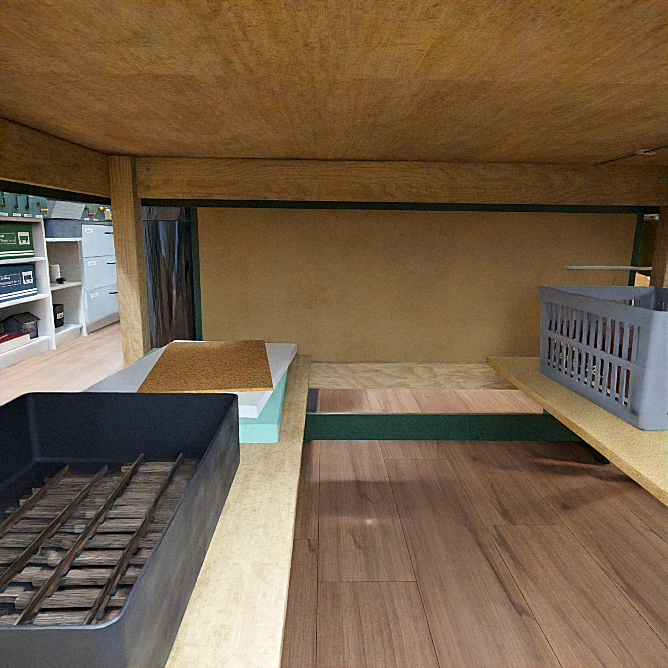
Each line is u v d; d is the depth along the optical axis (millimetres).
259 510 561
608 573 986
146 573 311
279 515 551
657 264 1259
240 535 514
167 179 1179
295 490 605
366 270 1317
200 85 599
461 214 1292
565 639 823
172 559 366
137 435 663
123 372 922
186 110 723
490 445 1582
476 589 936
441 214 1291
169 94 640
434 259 1315
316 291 1326
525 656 788
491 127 808
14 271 2447
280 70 539
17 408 626
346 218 1288
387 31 432
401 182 1191
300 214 1283
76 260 3039
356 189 1193
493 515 1185
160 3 385
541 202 1208
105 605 376
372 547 1058
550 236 1308
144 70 546
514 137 887
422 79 564
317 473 1381
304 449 1534
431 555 1034
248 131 866
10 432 613
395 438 1439
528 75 545
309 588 933
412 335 1356
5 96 660
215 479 512
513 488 1314
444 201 1203
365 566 997
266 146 1013
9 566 431
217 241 1293
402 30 430
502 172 1191
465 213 1291
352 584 945
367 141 944
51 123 823
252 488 609
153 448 667
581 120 751
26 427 646
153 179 1178
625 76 544
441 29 426
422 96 633
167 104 690
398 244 1304
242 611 411
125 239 1189
